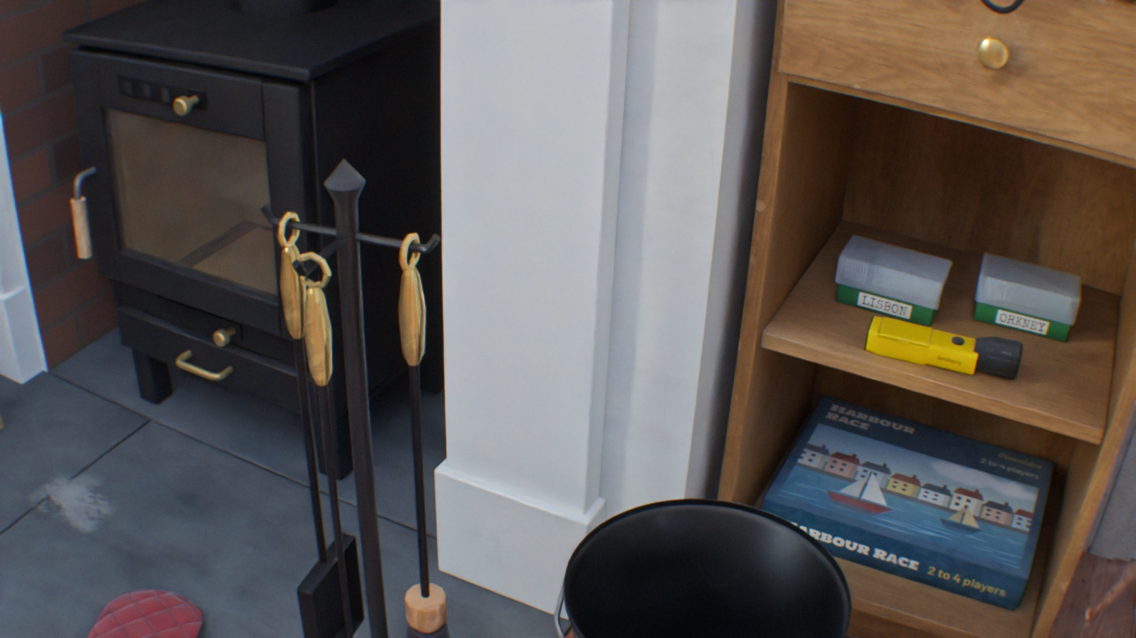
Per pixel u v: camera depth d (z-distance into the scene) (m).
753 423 1.276
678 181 1.087
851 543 1.305
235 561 1.418
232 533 1.464
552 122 1.073
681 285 1.138
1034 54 0.895
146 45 1.324
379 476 1.587
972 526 1.295
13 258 1.657
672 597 1.189
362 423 0.983
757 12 1.040
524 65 1.057
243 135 1.311
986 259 1.364
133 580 1.371
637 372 1.212
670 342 1.176
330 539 1.468
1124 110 0.878
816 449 1.420
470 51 1.076
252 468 1.586
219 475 1.567
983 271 1.335
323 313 0.869
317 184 1.325
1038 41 0.888
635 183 1.109
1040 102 0.912
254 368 1.511
